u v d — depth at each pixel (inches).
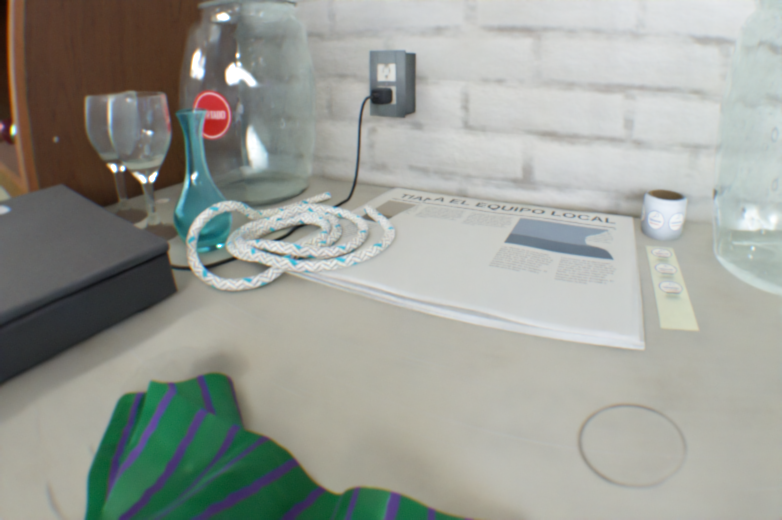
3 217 11.05
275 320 12.51
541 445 8.04
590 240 18.91
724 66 21.98
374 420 8.74
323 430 8.19
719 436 7.44
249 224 19.35
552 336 12.31
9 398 5.48
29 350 6.70
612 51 24.01
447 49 27.47
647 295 14.56
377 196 26.14
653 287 15.12
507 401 9.59
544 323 12.49
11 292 6.90
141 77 22.49
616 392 9.65
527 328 12.42
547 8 24.89
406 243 18.31
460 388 10.09
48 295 7.56
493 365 11.08
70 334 8.18
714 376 9.65
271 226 19.50
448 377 10.53
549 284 14.96
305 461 7.16
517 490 6.78
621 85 24.33
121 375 8.25
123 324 10.48
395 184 30.63
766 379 9.01
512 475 7.19
